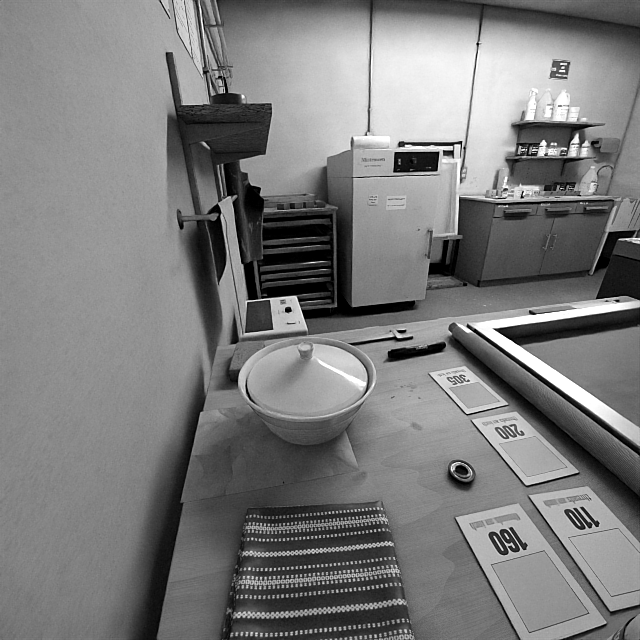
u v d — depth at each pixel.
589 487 0.363
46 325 0.231
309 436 0.413
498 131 3.097
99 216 0.327
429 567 0.298
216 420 0.500
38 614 0.183
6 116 0.206
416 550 0.314
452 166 3.173
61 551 0.213
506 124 3.080
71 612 0.211
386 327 0.777
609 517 0.326
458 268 3.511
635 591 0.262
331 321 2.608
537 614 0.255
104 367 0.306
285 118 2.712
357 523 0.330
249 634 0.245
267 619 0.258
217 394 0.561
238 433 0.473
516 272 3.197
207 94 1.309
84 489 0.250
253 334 1.148
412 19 2.544
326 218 2.329
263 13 2.352
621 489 0.357
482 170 3.249
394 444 0.443
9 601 0.165
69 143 0.282
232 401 0.542
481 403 0.508
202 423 0.495
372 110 2.809
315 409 0.394
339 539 0.318
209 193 1.102
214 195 1.223
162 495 0.405
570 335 0.703
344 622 0.255
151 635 0.317
